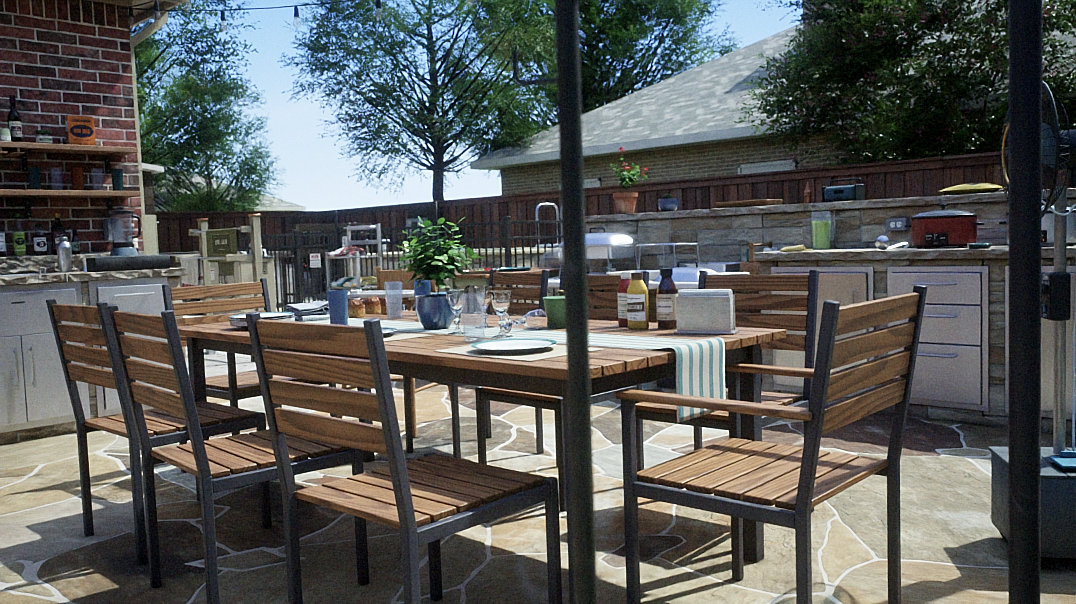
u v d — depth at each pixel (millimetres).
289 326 2071
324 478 4071
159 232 17248
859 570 2751
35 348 5130
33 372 5085
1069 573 2668
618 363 2226
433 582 2628
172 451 2760
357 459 2746
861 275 5005
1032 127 1432
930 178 10637
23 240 5603
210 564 2449
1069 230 4452
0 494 4002
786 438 4521
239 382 4142
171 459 2657
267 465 2583
